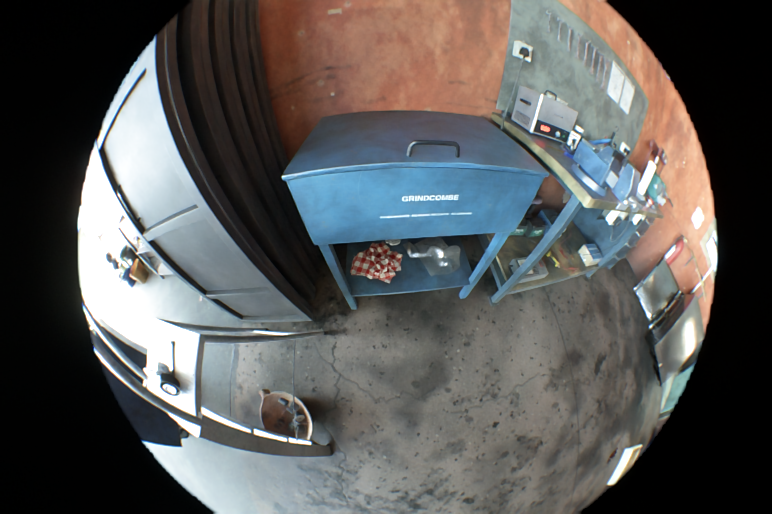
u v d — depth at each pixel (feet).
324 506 1.018
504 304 3.640
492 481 1.381
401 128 1.785
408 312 3.589
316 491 1.263
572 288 3.758
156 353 0.550
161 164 0.671
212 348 2.690
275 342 3.066
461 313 3.563
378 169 1.359
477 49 1.721
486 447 1.923
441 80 2.188
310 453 1.409
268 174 2.176
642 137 1.876
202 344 0.800
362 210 1.657
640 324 2.570
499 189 1.587
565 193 4.099
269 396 2.166
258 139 1.761
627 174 0.823
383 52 1.804
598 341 2.761
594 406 1.763
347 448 1.999
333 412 2.404
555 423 1.886
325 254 2.154
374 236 1.941
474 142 1.646
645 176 1.405
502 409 2.356
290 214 2.823
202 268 1.784
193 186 0.912
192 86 0.550
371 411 2.469
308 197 1.470
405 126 1.829
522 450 1.709
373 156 1.378
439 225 1.907
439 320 3.488
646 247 3.155
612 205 1.270
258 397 2.325
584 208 4.010
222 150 1.174
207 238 1.453
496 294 3.504
